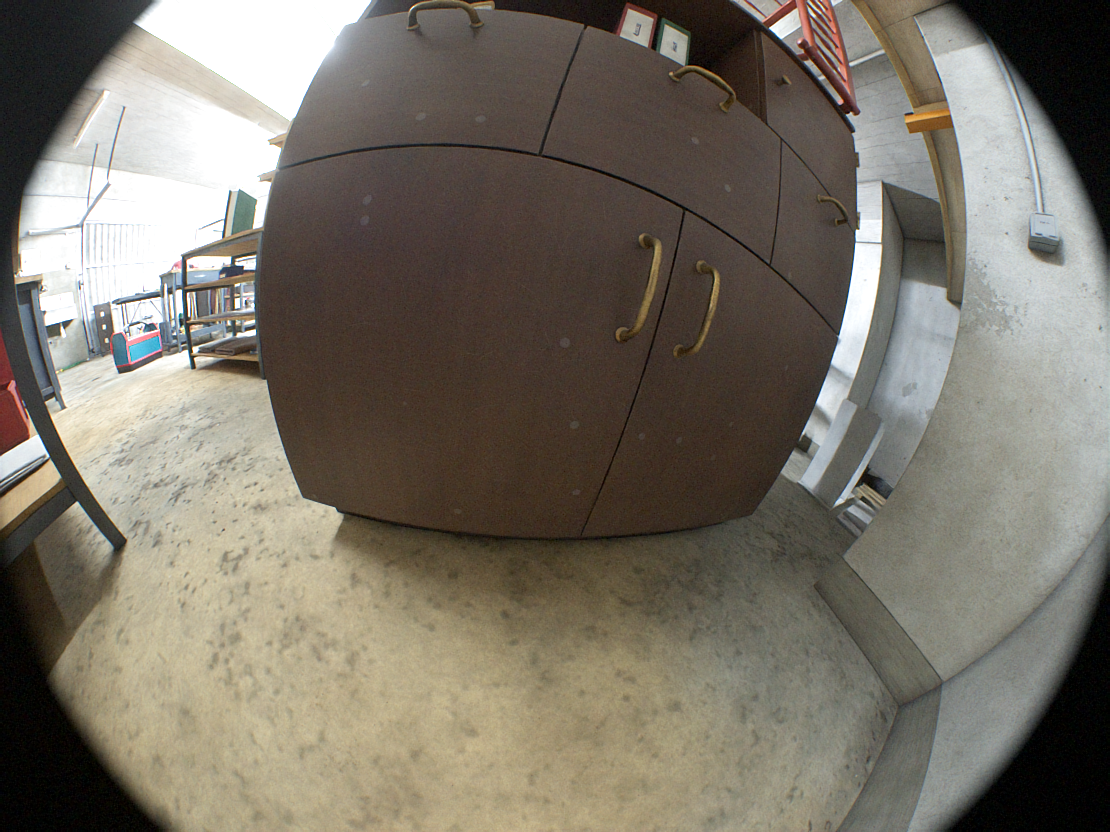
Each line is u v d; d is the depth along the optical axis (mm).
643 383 337
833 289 308
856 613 226
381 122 125
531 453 358
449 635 291
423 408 303
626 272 268
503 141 175
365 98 95
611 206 229
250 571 195
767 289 296
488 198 208
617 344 307
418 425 312
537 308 274
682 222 245
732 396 375
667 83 132
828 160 160
